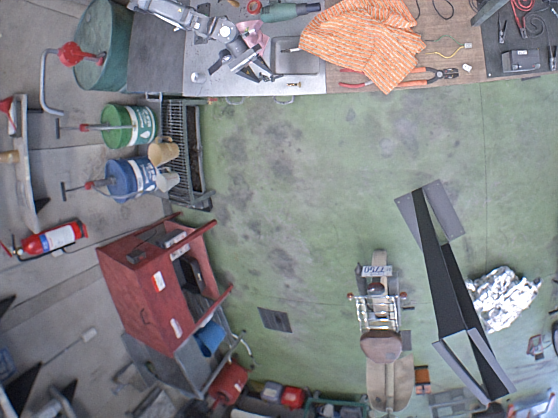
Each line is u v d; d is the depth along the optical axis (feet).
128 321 1.705
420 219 3.726
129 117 3.597
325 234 4.914
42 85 1.510
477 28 2.945
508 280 4.077
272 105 5.498
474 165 5.225
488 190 5.102
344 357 4.022
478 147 5.303
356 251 4.833
